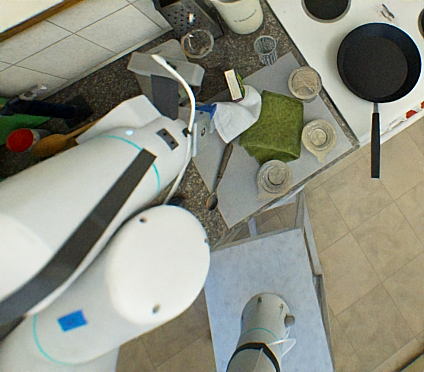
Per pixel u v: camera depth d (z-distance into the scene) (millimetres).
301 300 756
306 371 721
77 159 215
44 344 207
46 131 654
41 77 627
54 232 170
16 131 606
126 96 686
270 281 765
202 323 1368
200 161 651
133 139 265
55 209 177
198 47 687
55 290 165
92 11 550
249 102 667
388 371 1331
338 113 735
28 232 160
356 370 1331
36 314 217
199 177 646
